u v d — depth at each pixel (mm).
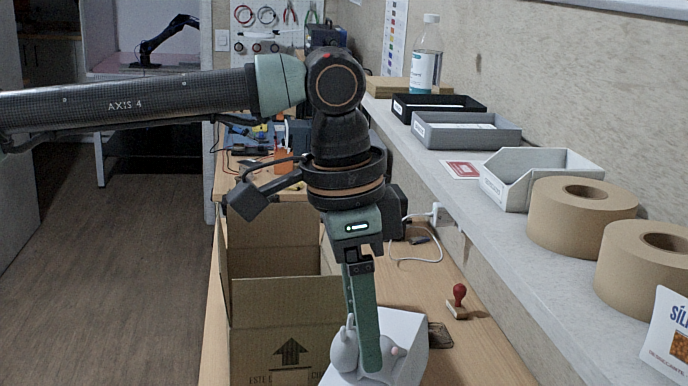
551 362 1069
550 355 1073
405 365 571
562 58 1032
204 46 3473
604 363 508
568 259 690
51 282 3079
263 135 2819
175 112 450
